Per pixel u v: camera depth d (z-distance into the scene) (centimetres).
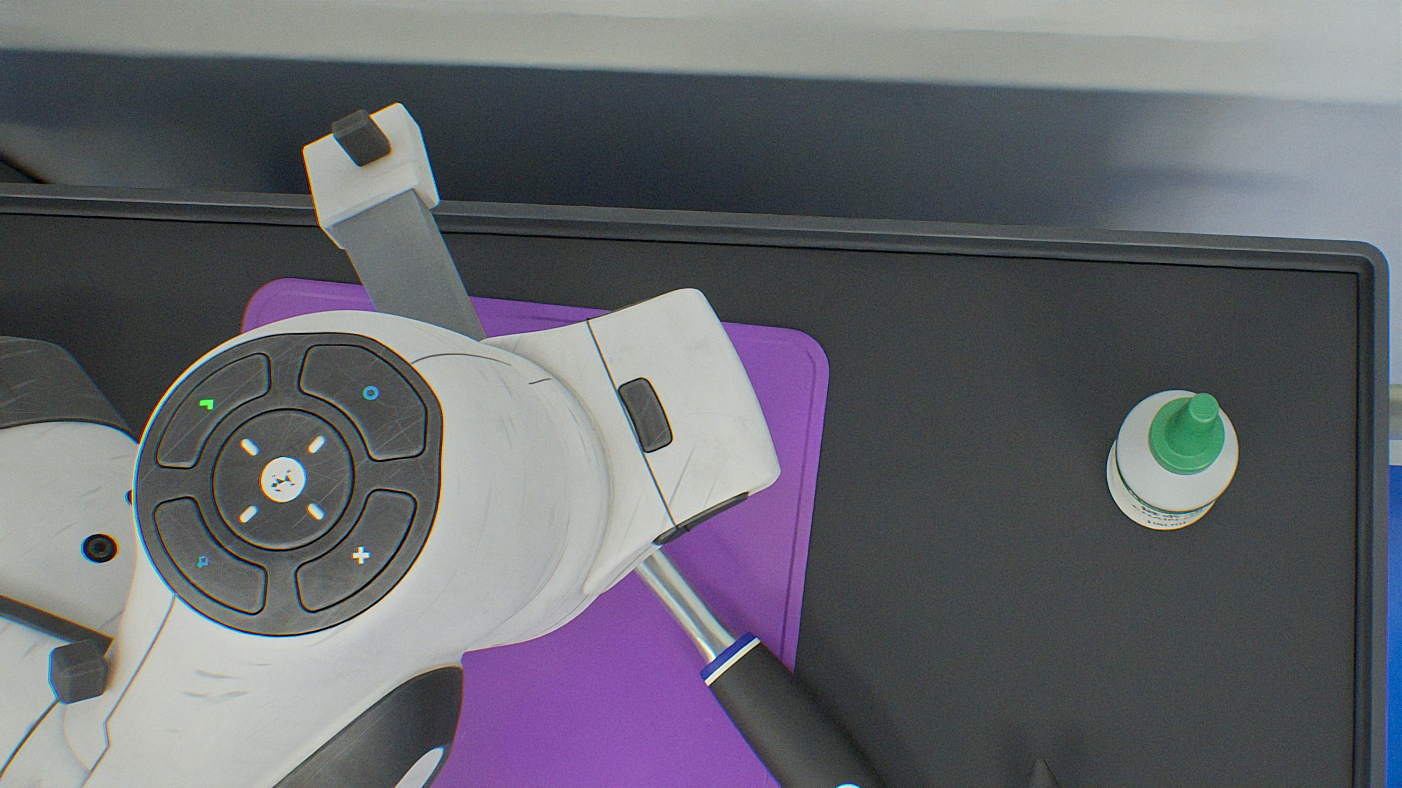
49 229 81.9
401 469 44.9
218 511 44.8
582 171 110.4
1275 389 79.7
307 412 45.5
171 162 112.4
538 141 105.3
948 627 77.8
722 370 59.8
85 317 81.0
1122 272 80.9
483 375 49.1
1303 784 76.3
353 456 44.8
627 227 81.1
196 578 44.0
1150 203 111.0
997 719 77.0
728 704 74.7
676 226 80.6
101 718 46.4
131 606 45.5
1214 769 76.4
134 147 109.7
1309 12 82.4
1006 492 79.0
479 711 77.1
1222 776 76.4
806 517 78.7
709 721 76.9
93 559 48.7
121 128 106.3
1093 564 78.3
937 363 80.2
